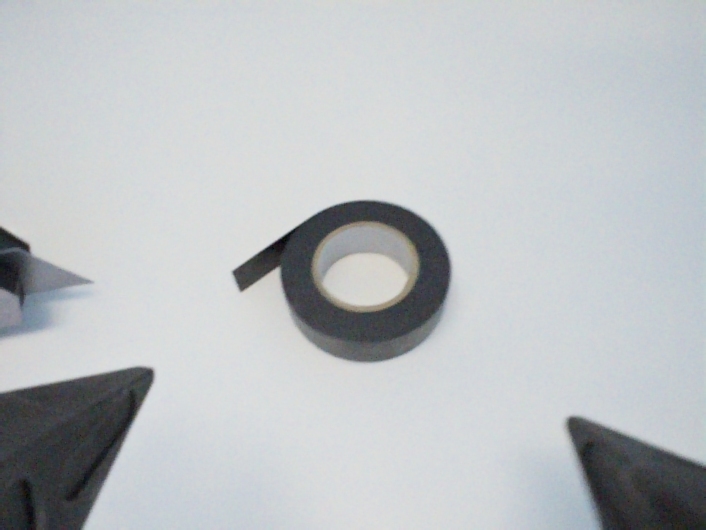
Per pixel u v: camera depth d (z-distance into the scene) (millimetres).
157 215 203
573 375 157
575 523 132
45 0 319
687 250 182
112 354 168
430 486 140
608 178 204
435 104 234
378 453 146
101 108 246
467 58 255
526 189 202
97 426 76
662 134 218
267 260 178
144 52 273
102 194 211
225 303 178
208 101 244
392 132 224
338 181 209
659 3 284
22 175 221
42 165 224
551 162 210
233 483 143
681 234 186
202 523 137
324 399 156
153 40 279
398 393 156
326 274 183
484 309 172
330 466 144
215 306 177
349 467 144
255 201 204
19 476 55
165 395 159
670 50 255
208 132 230
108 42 281
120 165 221
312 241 172
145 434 152
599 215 193
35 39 290
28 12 311
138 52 273
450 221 194
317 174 212
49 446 62
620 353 160
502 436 147
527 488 138
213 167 217
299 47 267
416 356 163
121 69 264
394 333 151
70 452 68
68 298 181
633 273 177
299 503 139
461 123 226
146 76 259
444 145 218
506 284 177
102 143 230
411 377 159
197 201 206
